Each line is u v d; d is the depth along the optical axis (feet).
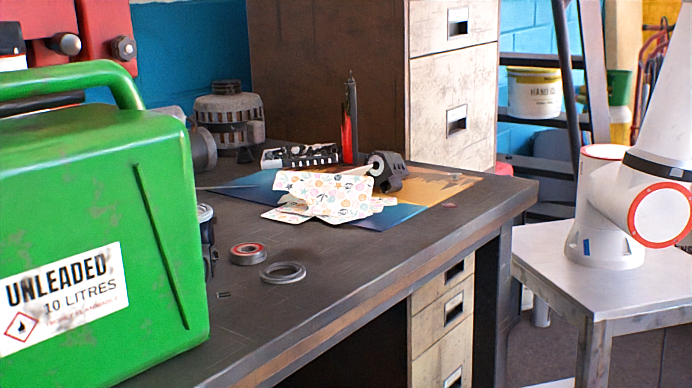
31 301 1.747
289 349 2.355
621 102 9.373
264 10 5.010
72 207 1.789
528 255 4.495
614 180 3.911
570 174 8.329
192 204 2.080
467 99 5.117
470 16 4.949
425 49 4.546
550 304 4.171
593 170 4.162
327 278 2.726
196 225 2.112
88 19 2.944
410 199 3.611
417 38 4.449
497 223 3.541
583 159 4.226
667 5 14.107
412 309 4.980
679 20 3.584
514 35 10.285
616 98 9.362
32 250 1.728
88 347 1.899
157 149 1.955
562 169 8.505
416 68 4.497
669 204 3.666
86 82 2.000
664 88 3.623
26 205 1.699
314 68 4.863
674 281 4.049
